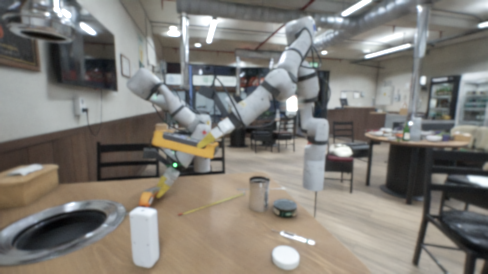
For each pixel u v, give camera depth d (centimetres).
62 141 134.1
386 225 197.9
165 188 84.8
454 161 245.1
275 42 514.3
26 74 105.6
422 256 157.5
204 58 646.5
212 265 51.2
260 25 445.1
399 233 185.7
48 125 121.0
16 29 54.4
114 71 205.8
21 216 72.3
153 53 467.4
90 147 170.8
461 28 407.4
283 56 71.3
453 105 519.9
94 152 177.6
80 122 155.8
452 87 518.6
